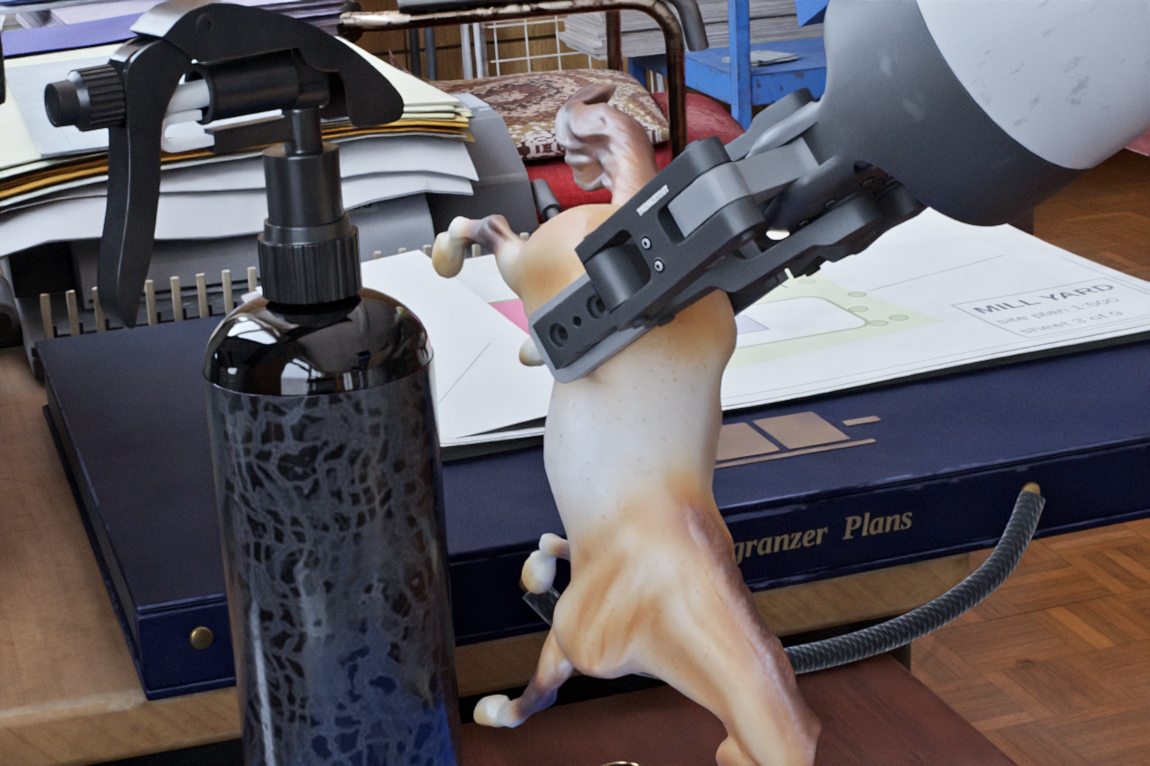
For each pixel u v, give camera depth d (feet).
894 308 3.662
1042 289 3.724
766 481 2.968
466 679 2.874
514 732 2.810
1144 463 3.077
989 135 1.741
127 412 3.387
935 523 2.994
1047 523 3.052
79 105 2.079
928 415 3.187
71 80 2.085
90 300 4.213
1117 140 1.754
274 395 2.214
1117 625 8.427
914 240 4.058
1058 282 3.757
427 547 2.319
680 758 2.720
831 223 1.889
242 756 2.877
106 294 2.166
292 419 2.216
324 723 2.316
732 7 13.119
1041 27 1.673
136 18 6.314
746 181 1.785
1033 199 1.816
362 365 2.220
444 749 2.393
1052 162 1.762
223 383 2.246
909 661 3.158
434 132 4.474
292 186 2.227
